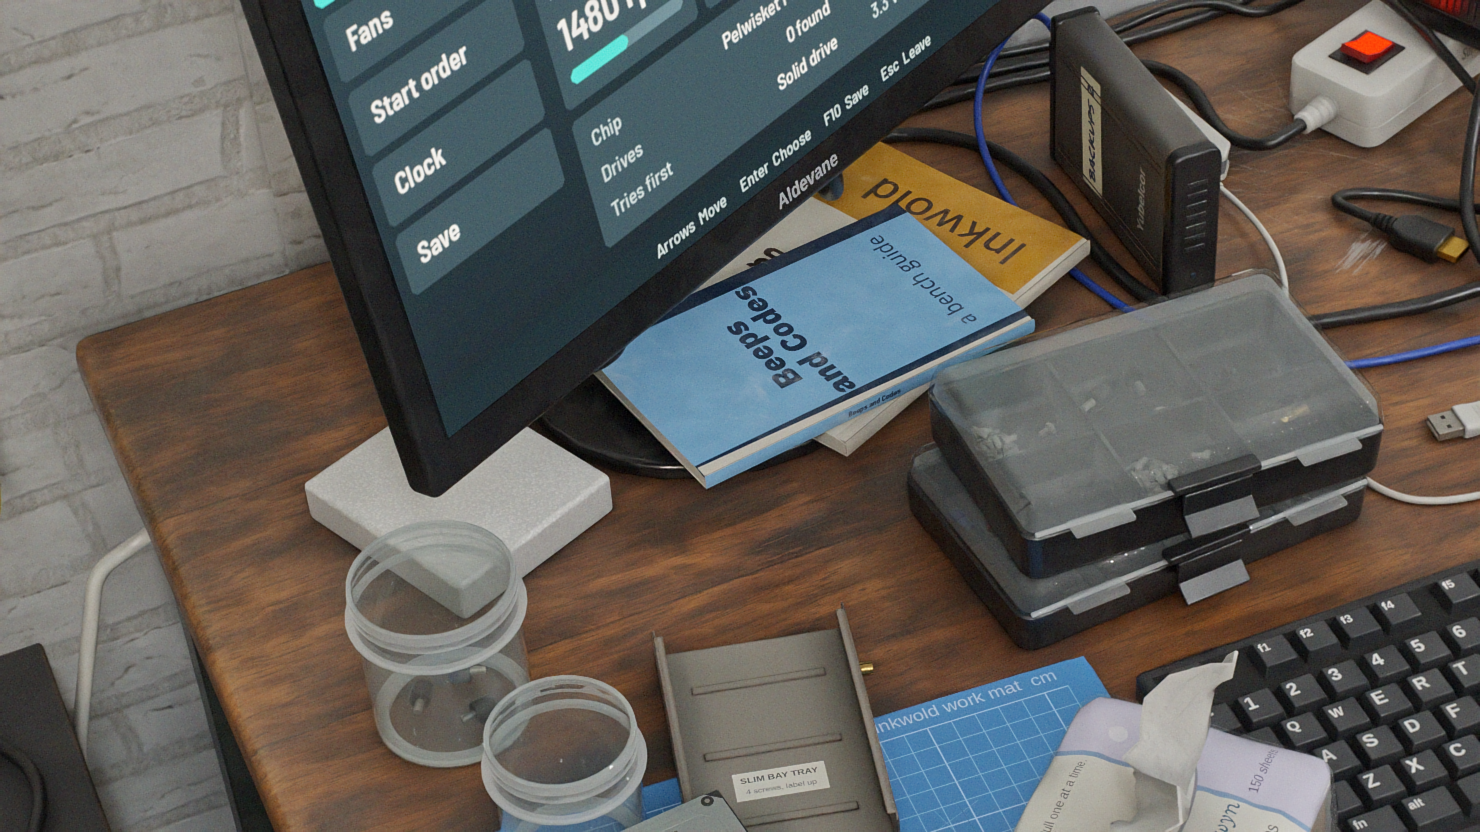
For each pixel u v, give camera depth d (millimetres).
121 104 1325
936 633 1191
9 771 1330
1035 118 1454
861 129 1265
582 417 1289
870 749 1141
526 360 1139
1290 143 1425
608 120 1144
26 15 1279
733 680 1173
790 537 1239
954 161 1431
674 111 1171
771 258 1351
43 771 1329
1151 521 1160
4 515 1436
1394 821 1082
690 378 1281
